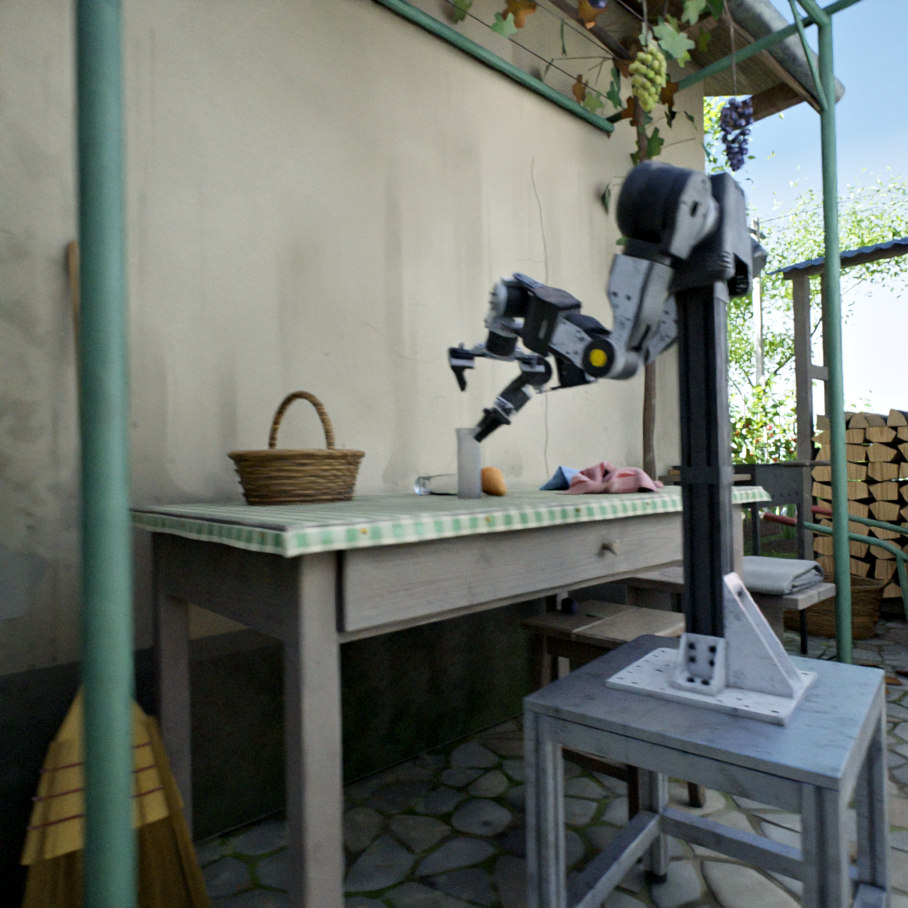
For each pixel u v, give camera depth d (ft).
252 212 4.984
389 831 4.714
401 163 5.979
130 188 4.397
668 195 2.696
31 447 3.975
